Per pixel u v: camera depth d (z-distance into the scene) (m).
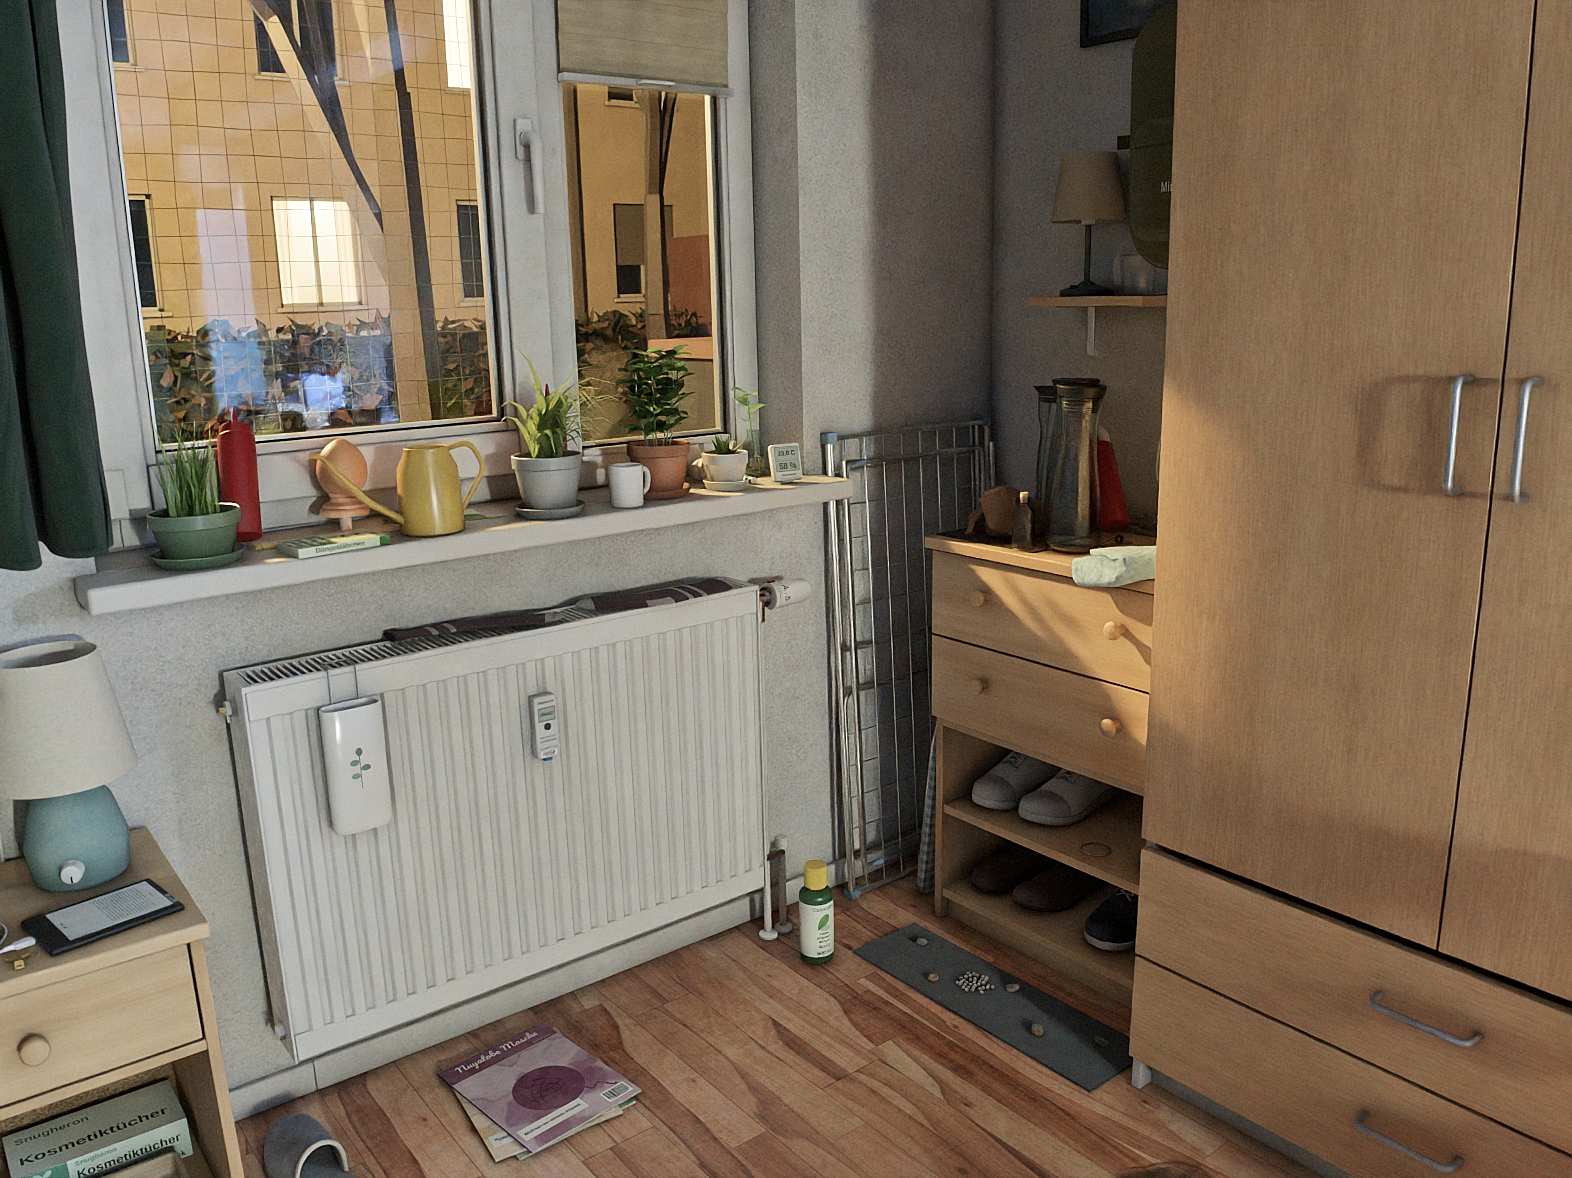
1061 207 2.292
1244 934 1.713
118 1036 1.417
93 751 1.495
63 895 1.521
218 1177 1.625
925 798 2.530
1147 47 2.032
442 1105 1.931
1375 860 1.536
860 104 2.339
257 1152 1.820
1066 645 2.097
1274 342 1.534
